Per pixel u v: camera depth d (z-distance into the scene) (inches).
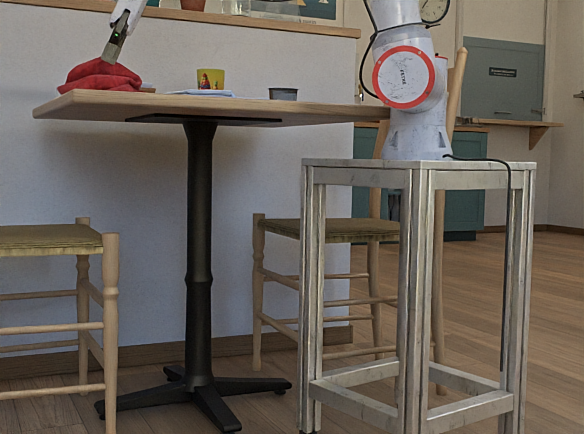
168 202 84.84
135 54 81.81
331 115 59.96
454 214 217.11
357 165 56.21
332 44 92.36
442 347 75.24
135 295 84.05
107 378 59.13
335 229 70.49
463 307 121.74
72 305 81.07
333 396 59.58
